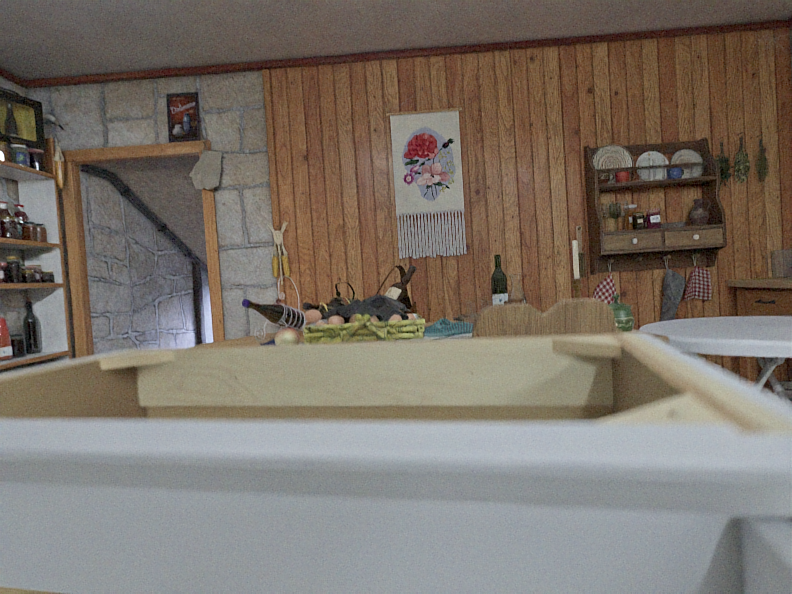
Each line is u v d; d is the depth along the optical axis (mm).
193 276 4691
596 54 2945
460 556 341
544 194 2978
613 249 2794
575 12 2650
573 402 748
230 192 3059
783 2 2684
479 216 2994
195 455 323
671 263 2951
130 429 393
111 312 3393
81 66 2906
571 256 2984
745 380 2831
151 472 344
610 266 2936
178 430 381
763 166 2896
